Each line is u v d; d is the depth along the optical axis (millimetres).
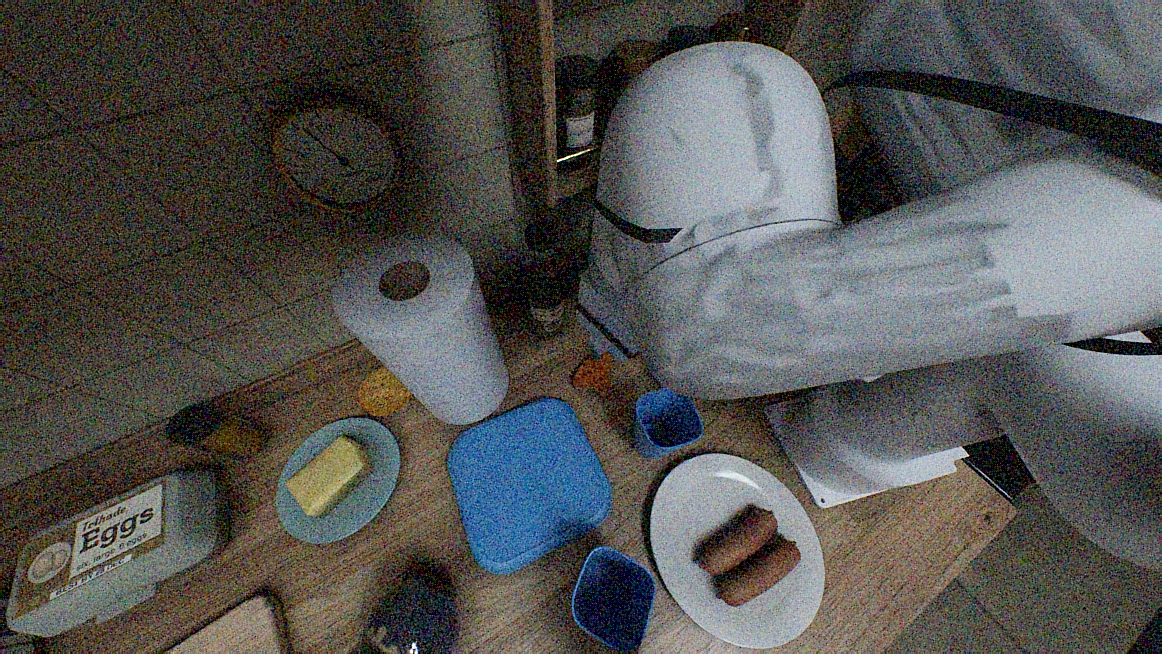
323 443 457
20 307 287
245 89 258
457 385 380
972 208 72
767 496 419
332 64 272
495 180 419
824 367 92
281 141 276
